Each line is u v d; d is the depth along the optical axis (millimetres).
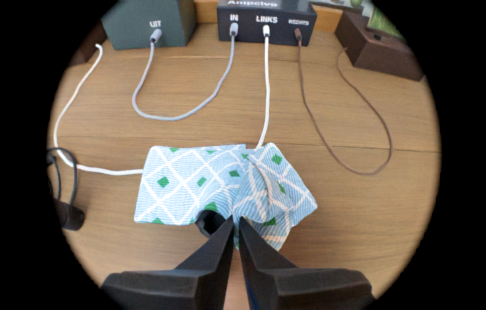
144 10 233
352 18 278
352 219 163
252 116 222
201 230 130
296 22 269
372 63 272
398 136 217
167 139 203
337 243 153
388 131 216
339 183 182
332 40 330
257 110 227
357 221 162
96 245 142
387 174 188
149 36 274
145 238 149
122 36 268
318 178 184
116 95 235
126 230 151
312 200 160
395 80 280
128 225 154
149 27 259
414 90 273
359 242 153
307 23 268
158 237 150
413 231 156
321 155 197
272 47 302
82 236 144
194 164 176
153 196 157
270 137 207
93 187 169
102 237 146
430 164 197
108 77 255
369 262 144
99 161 184
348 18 284
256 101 235
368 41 240
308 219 163
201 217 131
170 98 233
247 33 290
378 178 185
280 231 119
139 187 172
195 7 314
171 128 209
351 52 286
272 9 254
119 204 162
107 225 152
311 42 319
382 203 171
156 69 264
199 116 219
